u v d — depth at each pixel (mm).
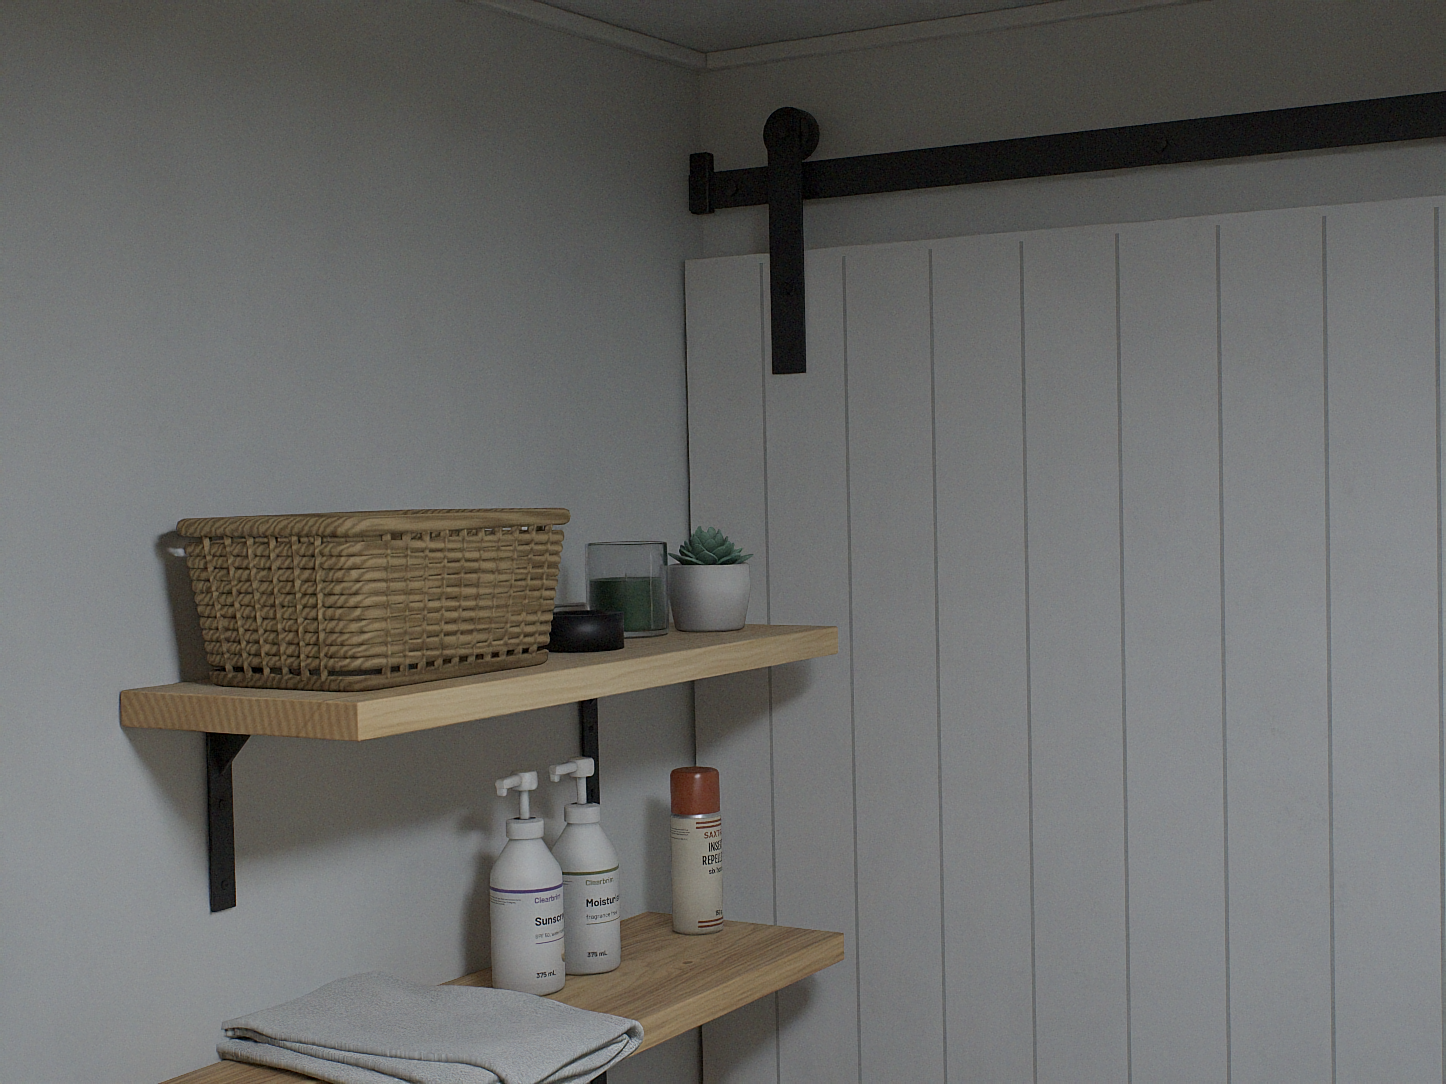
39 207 1516
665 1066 2241
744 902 2257
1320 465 1912
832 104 2216
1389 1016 1900
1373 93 1922
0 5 1486
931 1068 2147
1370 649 1895
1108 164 2021
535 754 2039
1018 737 2080
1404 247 1864
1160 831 2007
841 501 2173
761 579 2228
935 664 2125
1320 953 1931
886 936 2168
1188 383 1973
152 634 1610
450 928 1925
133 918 1594
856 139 2203
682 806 2079
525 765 2025
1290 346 1921
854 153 2205
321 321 1775
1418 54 1900
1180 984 2003
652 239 2219
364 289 1822
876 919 2173
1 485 1487
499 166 1989
